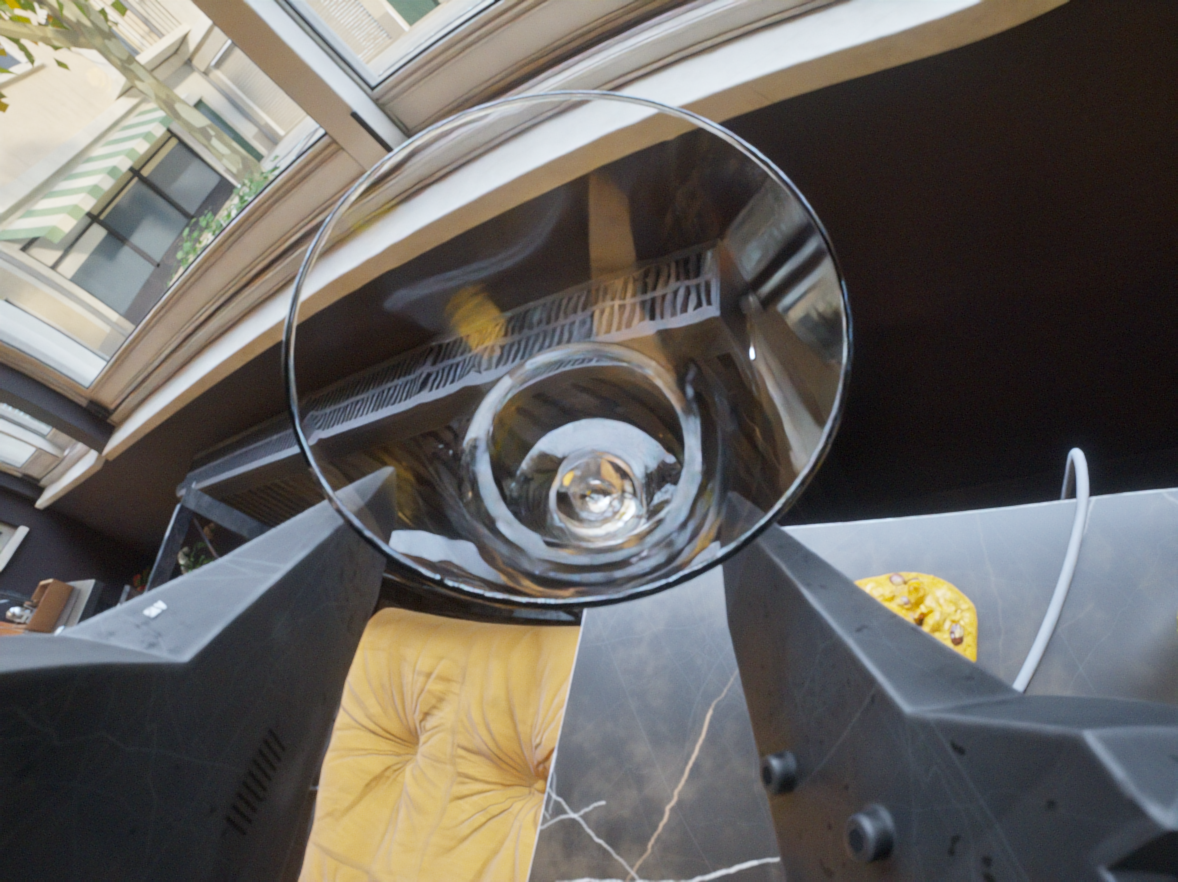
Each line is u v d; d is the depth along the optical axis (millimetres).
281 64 514
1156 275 501
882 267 589
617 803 328
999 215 495
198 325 960
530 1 486
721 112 440
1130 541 240
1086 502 258
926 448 859
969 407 759
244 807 57
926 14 338
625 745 346
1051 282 546
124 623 51
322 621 77
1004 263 543
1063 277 535
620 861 306
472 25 512
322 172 645
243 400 1008
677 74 473
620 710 360
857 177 503
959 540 299
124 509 1840
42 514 2092
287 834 66
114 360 1064
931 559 303
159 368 1065
